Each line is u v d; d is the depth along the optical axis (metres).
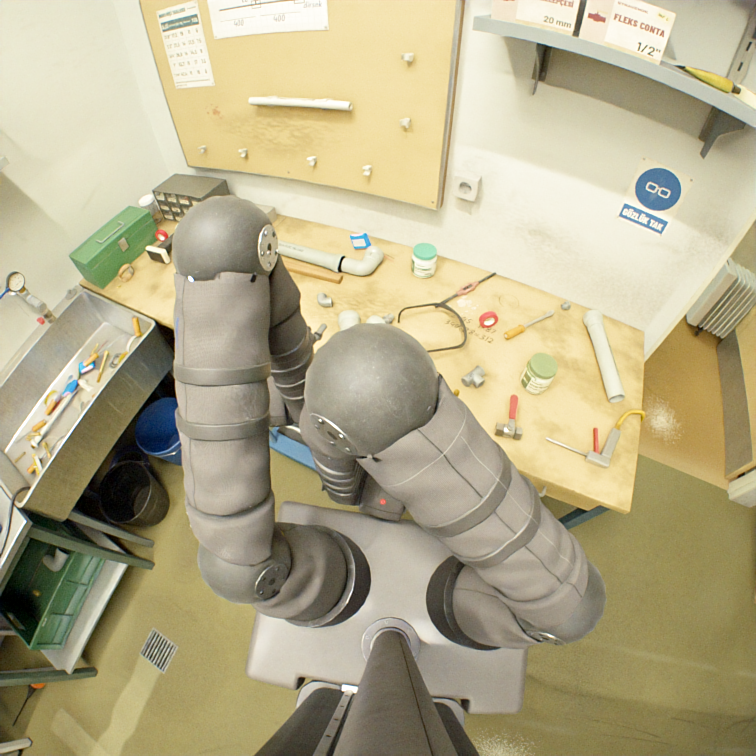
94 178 1.093
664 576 1.405
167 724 1.039
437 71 0.727
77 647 1.007
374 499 0.556
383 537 0.598
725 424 1.793
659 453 1.738
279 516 0.612
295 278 1.194
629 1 0.360
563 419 0.942
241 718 1.100
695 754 0.924
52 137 0.846
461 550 0.296
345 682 0.473
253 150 1.126
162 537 1.474
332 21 0.686
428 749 0.089
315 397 0.246
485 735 1.096
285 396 0.549
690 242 0.816
